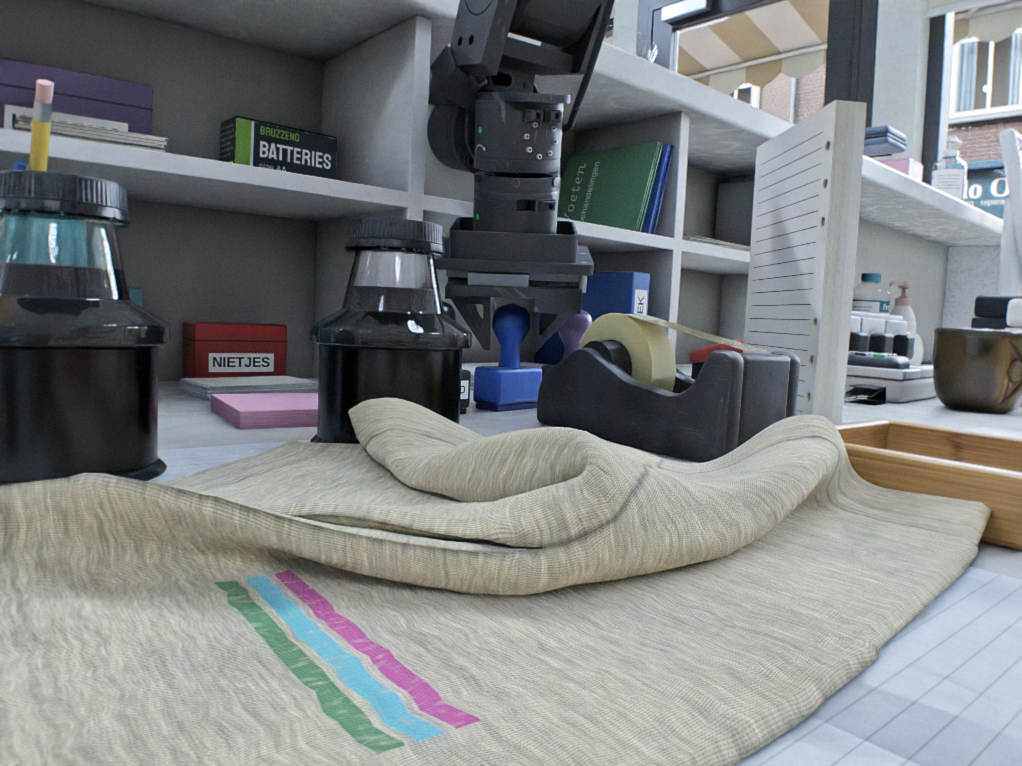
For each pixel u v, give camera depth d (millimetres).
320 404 330
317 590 158
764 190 542
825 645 140
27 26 502
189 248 595
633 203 748
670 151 760
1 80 453
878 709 126
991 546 232
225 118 602
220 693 113
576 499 156
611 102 736
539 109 445
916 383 738
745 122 803
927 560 197
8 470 224
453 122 489
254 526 151
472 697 117
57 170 438
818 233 449
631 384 390
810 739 116
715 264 919
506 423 456
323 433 328
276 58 625
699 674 126
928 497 246
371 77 588
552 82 683
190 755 96
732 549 188
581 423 423
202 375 567
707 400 346
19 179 227
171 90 572
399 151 558
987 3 2086
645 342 407
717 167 1014
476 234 469
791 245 489
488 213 472
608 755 102
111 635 130
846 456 266
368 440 285
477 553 155
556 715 111
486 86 465
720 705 117
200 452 317
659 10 3061
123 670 118
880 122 2375
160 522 157
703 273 1064
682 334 1045
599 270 845
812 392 449
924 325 1656
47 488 154
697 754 104
